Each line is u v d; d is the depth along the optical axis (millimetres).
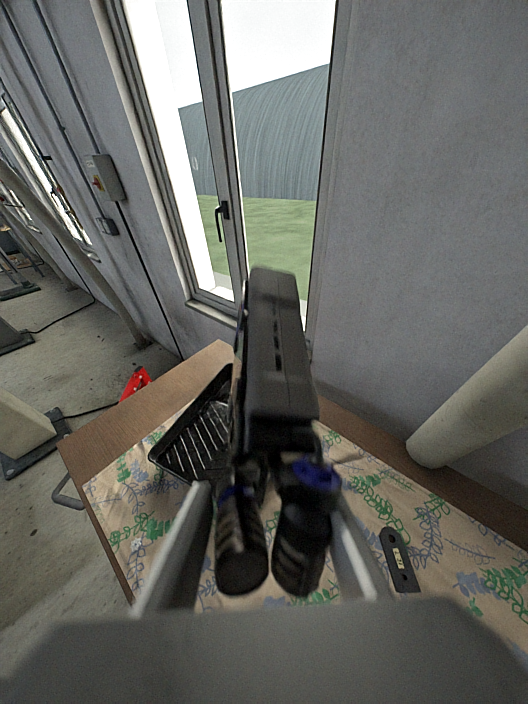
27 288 3562
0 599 1000
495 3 300
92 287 3029
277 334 135
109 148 1034
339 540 80
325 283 687
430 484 503
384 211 494
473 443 384
